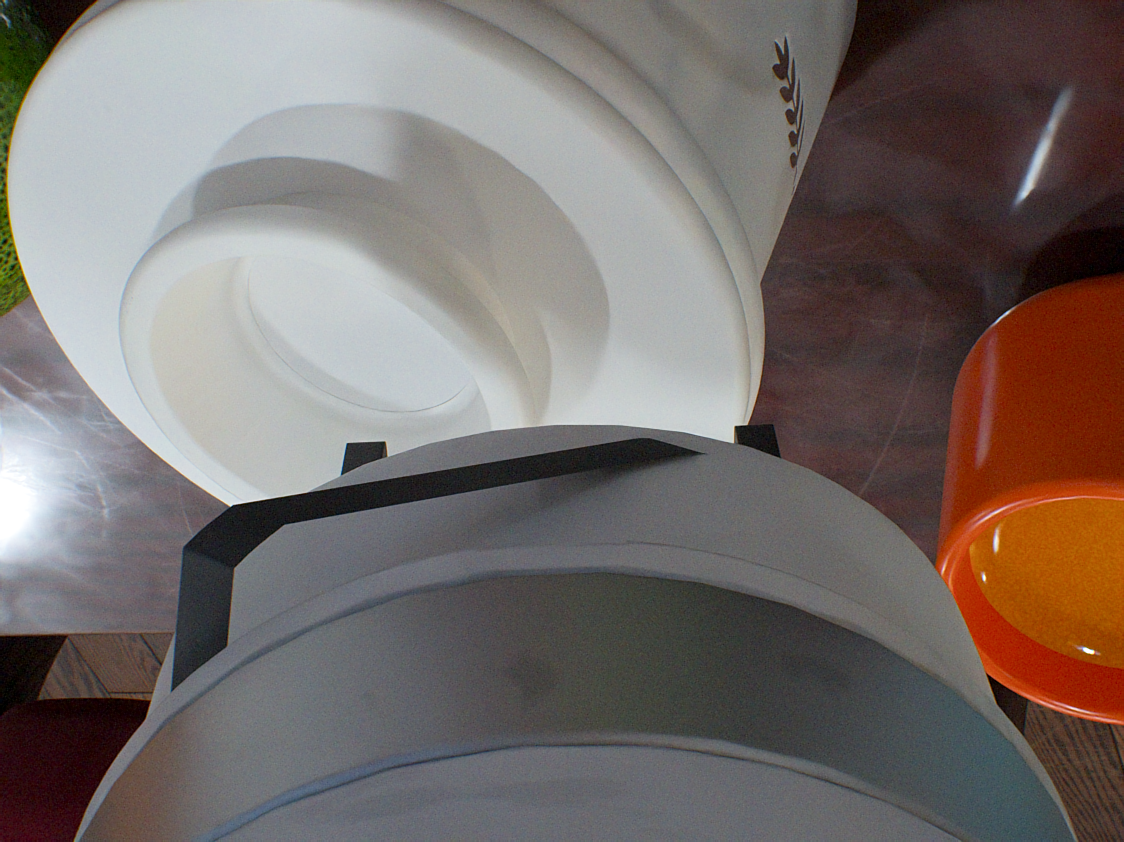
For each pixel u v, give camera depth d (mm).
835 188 380
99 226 301
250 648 144
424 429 307
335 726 129
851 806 122
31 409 495
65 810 842
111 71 280
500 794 118
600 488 179
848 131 371
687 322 280
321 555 177
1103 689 366
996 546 360
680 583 140
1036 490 332
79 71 281
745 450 192
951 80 357
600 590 137
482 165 272
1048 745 1481
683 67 286
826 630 140
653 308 280
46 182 298
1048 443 336
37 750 863
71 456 503
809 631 139
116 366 321
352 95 270
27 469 512
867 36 356
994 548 360
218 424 304
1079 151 359
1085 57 346
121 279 307
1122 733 1449
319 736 128
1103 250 372
